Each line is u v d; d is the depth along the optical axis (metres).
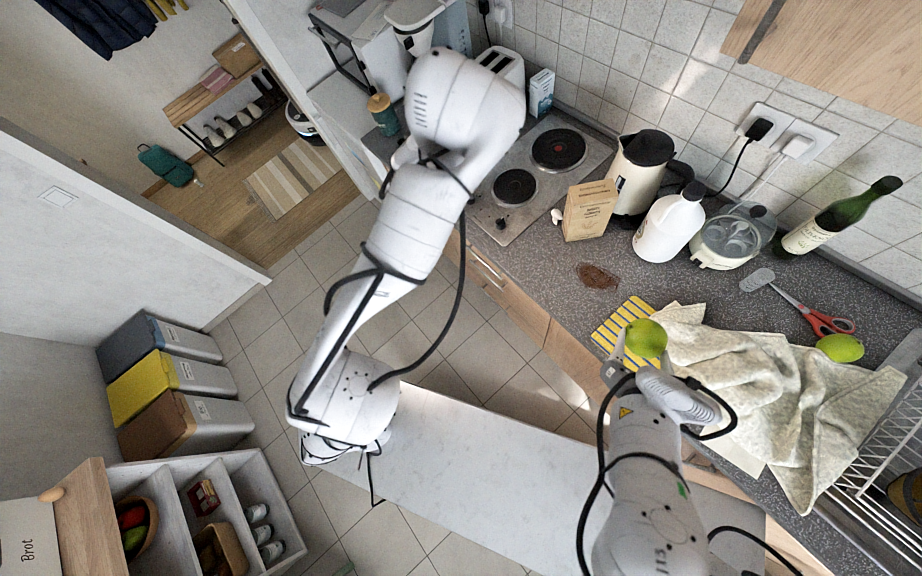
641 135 0.806
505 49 1.073
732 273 0.853
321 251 2.314
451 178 0.266
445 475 0.869
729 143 0.826
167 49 2.417
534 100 1.129
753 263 0.851
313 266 2.279
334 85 1.590
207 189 2.825
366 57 1.223
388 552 1.552
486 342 1.831
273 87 2.916
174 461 1.348
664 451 0.322
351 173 2.130
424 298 2.012
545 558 0.762
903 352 0.717
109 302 1.718
